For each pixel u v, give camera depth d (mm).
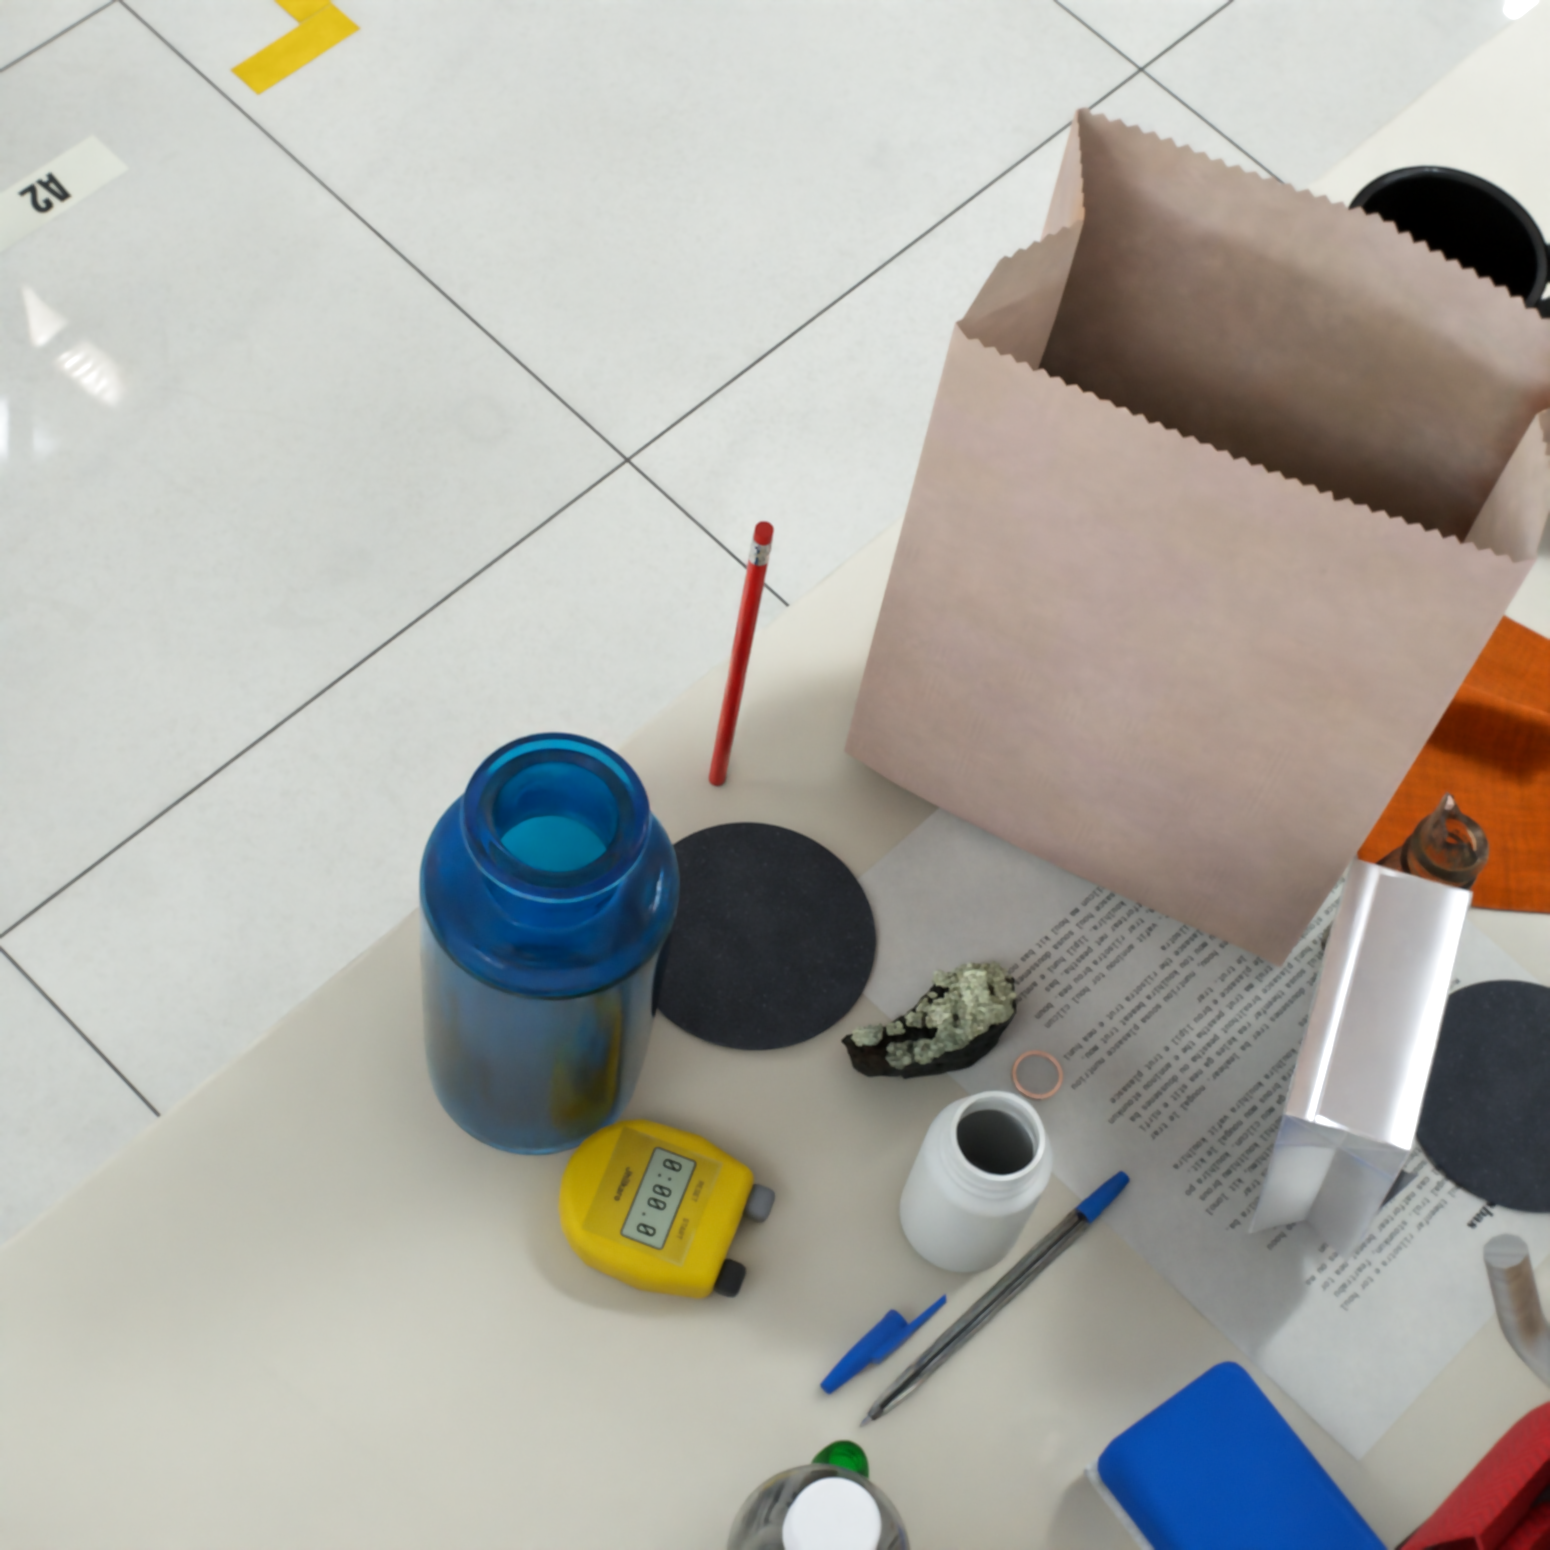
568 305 2337
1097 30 2528
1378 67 2541
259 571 2196
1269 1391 1130
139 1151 1129
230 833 2094
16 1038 2007
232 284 2314
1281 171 2476
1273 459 1073
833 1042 1179
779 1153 1154
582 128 2422
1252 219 980
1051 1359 1127
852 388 2328
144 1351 1093
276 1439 1083
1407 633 986
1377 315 991
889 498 2283
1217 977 1209
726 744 1195
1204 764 1097
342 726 2143
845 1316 1127
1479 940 1229
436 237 2355
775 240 2388
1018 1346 1128
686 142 2426
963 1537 1092
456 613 2197
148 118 2381
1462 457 1017
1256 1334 1140
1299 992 1210
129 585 2179
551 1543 1075
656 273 2361
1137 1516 1081
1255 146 2486
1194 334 1038
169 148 2369
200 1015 2028
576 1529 1079
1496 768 1265
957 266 2395
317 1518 1071
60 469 2220
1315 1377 1134
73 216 2329
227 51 2421
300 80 2415
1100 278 1035
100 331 2281
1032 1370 1124
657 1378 1108
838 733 1245
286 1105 1143
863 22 2505
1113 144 977
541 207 2380
